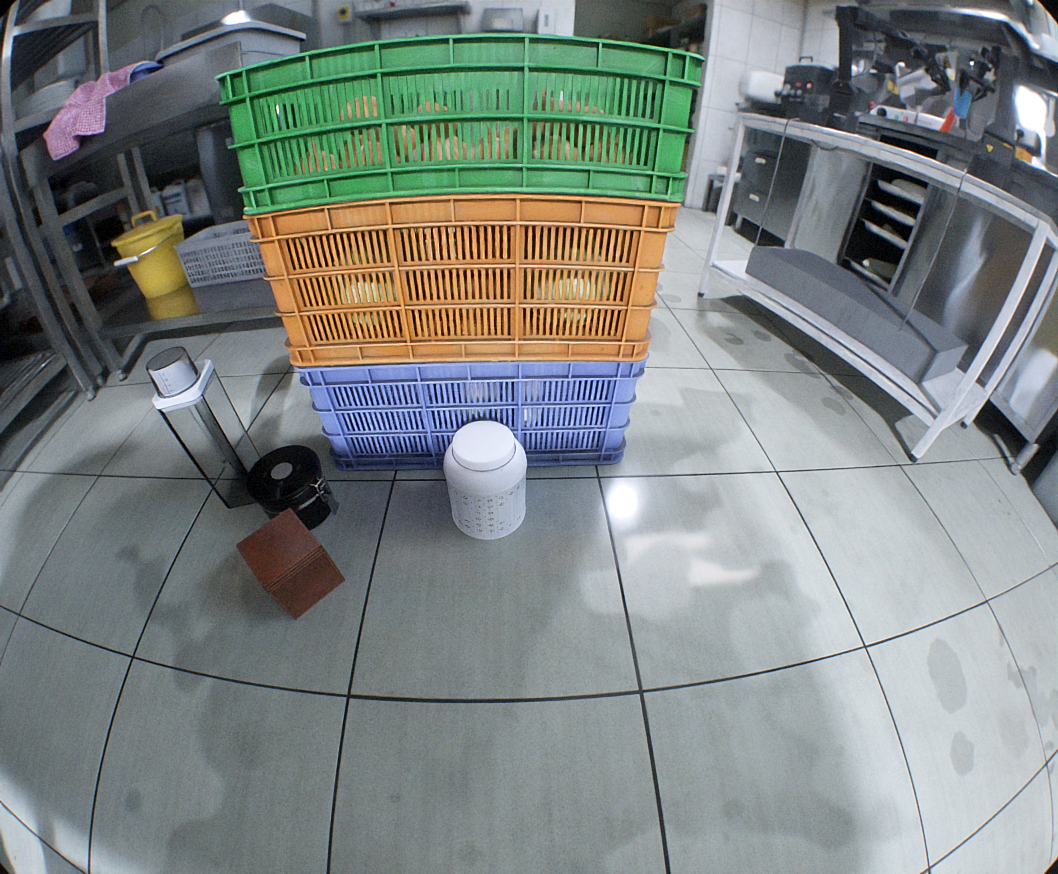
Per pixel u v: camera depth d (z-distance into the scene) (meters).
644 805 0.388
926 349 0.789
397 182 0.443
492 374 0.655
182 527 0.655
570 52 0.352
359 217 0.470
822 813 0.346
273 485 0.612
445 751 0.437
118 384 1.014
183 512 0.681
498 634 0.558
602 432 0.761
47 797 0.233
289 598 0.524
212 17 1.579
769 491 0.766
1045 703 0.335
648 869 0.329
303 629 0.543
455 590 0.607
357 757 0.421
